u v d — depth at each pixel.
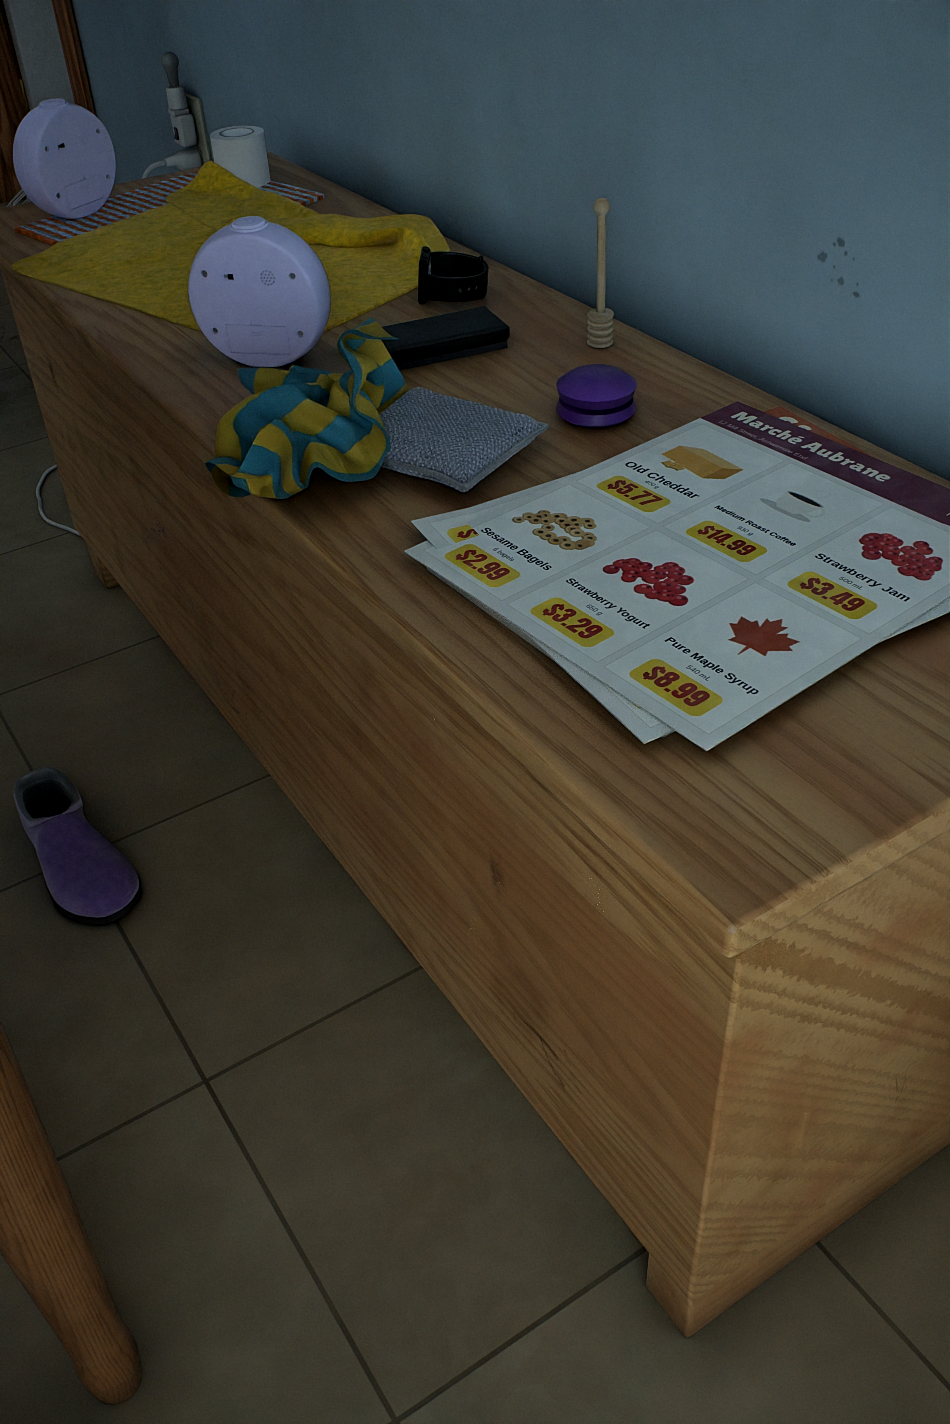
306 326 0.929
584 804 0.570
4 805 1.248
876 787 0.564
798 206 0.835
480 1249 0.867
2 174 2.824
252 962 1.076
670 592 0.679
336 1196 0.903
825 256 0.832
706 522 0.735
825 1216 0.837
